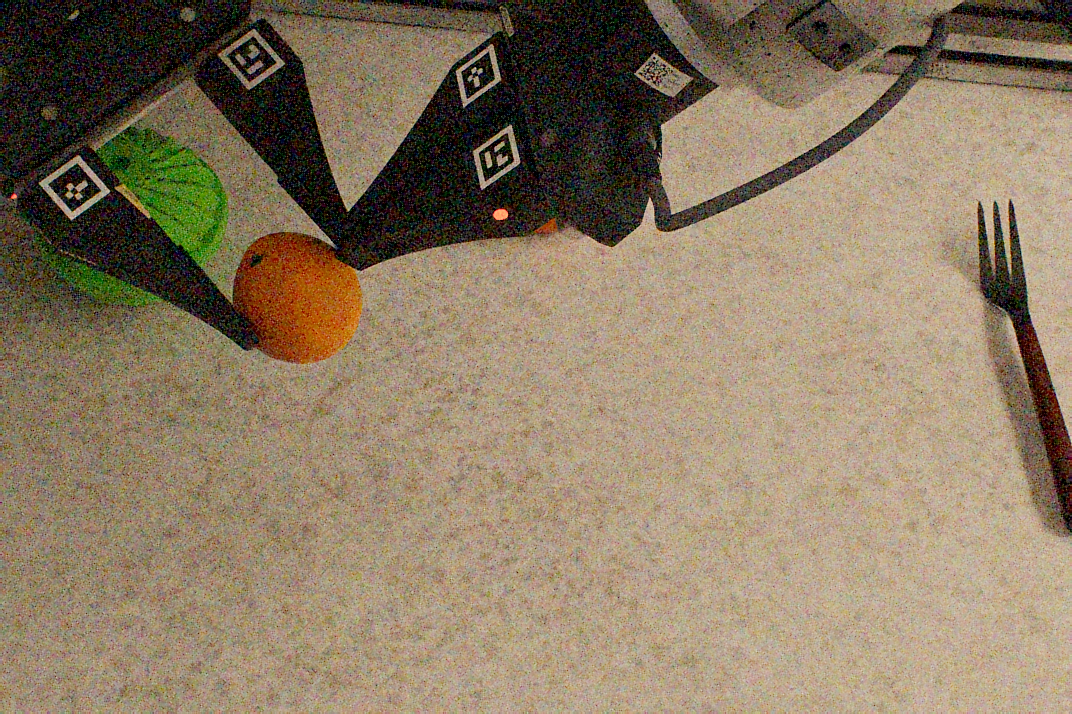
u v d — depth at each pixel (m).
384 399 1.000
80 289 1.008
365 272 1.047
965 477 0.980
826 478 0.978
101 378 1.004
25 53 0.714
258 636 0.921
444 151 0.697
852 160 1.100
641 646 0.922
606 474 0.977
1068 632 0.931
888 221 1.075
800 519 0.964
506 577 0.942
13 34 0.713
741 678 0.914
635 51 0.636
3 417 0.989
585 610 0.933
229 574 0.940
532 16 0.616
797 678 0.914
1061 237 1.071
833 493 0.973
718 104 1.122
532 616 0.930
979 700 0.910
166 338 1.019
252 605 0.931
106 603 0.930
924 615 0.935
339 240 0.725
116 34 0.720
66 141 0.717
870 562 0.951
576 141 0.637
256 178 1.083
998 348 1.027
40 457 0.976
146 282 0.716
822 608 0.936
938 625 0.932
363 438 0.986
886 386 1.011
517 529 0.958
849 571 0.948
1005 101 1.128
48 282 1.039
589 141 0.636
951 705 0.908
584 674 0.913
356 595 0.935
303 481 0.971
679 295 1.043
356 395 1.001
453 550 0.950
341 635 0.922
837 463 0.983
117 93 0.715
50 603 0.929
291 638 0.921
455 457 0.981
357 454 0.981
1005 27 1.106
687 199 1.081
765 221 1.073
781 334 1.029
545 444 0.986
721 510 0.966
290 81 0.740
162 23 0.725
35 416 0.990
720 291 1.045
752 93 1.128
